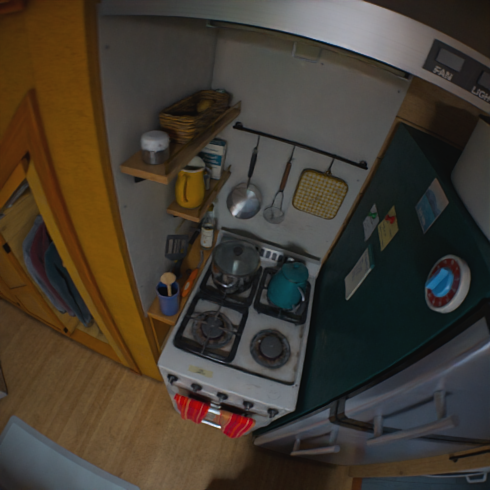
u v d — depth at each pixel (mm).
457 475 1077
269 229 1257
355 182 967
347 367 615
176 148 614
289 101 829
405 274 493
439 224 414
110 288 849
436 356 323
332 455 1003
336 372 669
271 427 1104
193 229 1208
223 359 899
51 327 1697
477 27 207
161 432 1413
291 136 917
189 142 577
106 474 1171
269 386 869
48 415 1305
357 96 749
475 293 285
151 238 831
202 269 1169
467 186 373
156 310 993
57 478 1071
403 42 231
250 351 962
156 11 273
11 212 946
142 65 463
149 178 538
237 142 992
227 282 1026
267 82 802
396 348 437
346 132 846
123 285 802
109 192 542
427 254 431
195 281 1116
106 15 312
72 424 1314
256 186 1112
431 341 359
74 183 538
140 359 1375
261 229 1270
